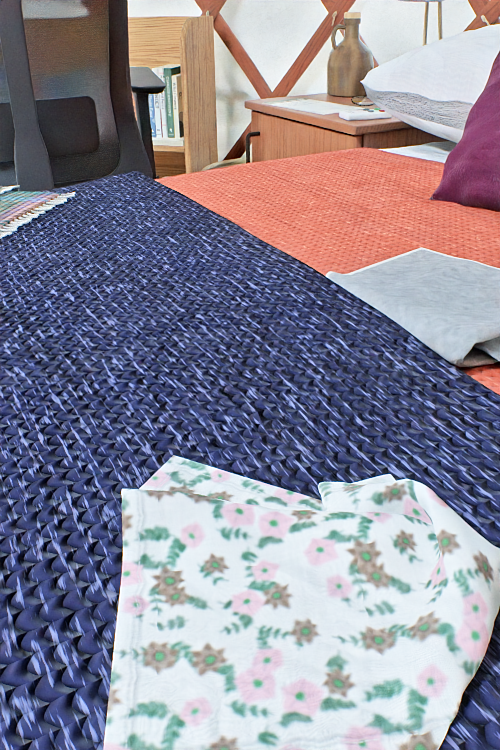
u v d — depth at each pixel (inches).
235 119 84.82
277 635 11.05
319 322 20.98
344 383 17.96
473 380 17.78
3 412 17.09
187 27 70.53
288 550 12.43
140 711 9.89
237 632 11.11
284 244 29.30
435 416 16.36
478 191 32.08
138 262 26.18
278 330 20.78
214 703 10.00
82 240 28.59
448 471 14.67
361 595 11.61
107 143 55.54
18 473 14.93
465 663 10.08
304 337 20.27
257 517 12.95
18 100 47.87
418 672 10.11
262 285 23.64
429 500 12.33
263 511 13.08
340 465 15.02
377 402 17.08
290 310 21.84
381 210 33.09
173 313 22.07
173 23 77.54
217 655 10.73
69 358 19.52
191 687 10.24
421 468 14.83
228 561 12.44
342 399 17.34
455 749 9.34
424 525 12.74
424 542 12.36
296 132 58.19
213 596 11.78
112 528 13.38
